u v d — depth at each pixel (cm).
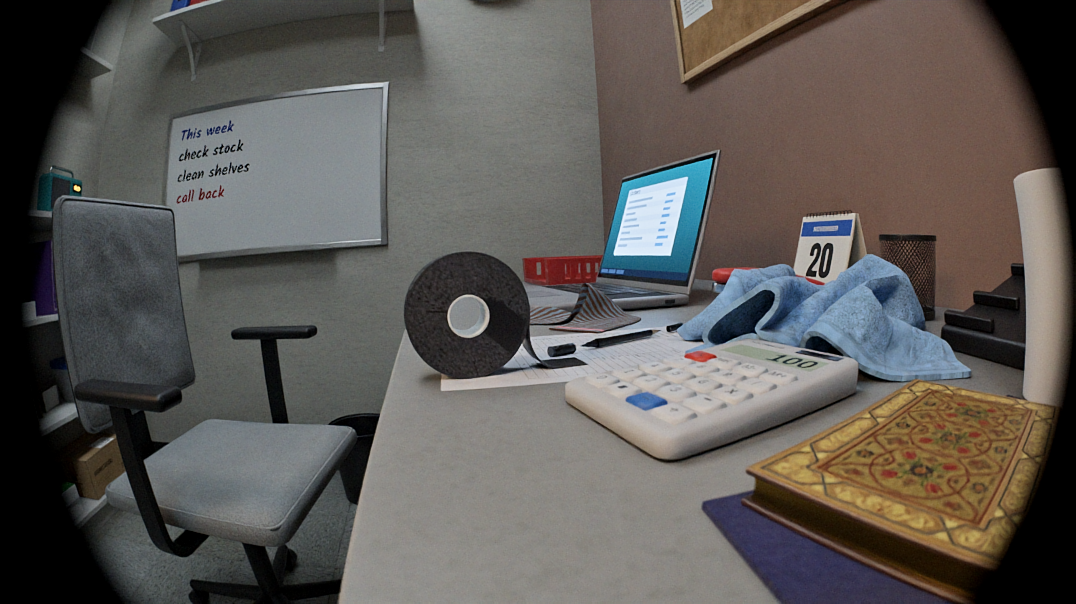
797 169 81.3
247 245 153.3
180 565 85.7
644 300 64.0
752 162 95.1
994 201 39.5
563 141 181.1
